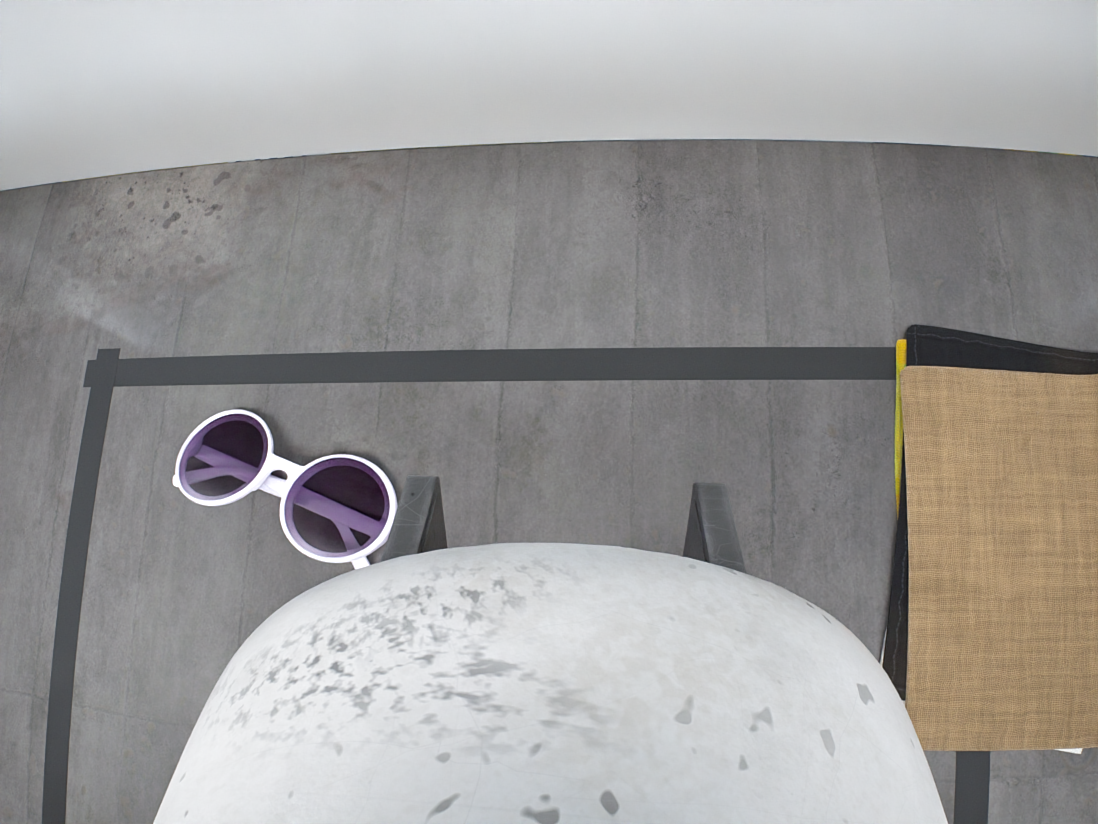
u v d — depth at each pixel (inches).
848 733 2.12
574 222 17.46
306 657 2.33
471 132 17.80
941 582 14.13
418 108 16.89
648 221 17.22
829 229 16.61
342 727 2.02
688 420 15.97
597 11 13.54
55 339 18.73
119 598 16.68
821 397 15.71
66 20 13.45
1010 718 13.30
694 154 17.51
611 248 17.17
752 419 15.79
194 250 18.74
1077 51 12.80
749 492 15.43
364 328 17.50
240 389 17.55
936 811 2.14
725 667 2.17
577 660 2.13
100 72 15.25
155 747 15.69
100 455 17.65
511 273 17.34
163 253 18.87
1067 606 13.63
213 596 16.39
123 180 19.73
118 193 19.64
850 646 2.56
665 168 17.51
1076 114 14.75
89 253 19.27
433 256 17.72
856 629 14.47
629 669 2.11
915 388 15.18
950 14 12.53
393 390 17.02
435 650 2.19
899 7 12.58
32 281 19.36
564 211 17.56
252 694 2.31
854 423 15.48
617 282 16.95
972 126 15.85
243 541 16.61
